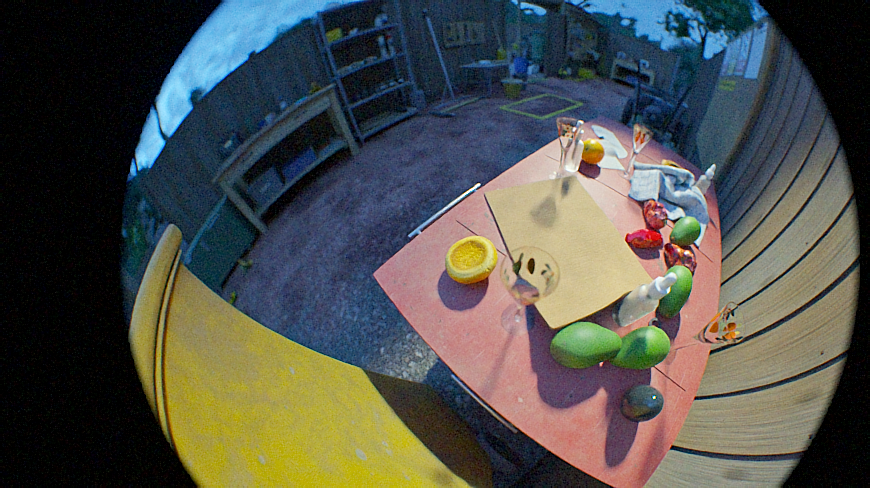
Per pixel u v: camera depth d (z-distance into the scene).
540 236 0.340
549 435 0.188
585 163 0.462
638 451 0.152
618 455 0.156
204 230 0.664
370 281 1.026
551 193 0.397
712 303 0.247
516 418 0.204
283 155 1.500
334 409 0.175
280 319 0.888
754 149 0.239
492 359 0.247
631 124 1.658
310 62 1.038
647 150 0.530
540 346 0.252
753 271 0.209
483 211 0.381
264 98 0.882
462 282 0.281
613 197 0.395
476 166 1.515
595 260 0.310
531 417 0.204
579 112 2.236
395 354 0.820
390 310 0.935
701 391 0.208
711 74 0.721
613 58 4.039
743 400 0.099
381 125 2.046
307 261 1.128
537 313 0.277
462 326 0.272
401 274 0.320
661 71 3.251
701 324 0.232
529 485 0.423
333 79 1.305
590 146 0.410
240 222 1.055
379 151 1.841
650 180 0.367
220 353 0.062
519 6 2.871
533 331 0.264
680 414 0.165
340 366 0.281
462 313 0.282
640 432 0.168
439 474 0.214
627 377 0.215
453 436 0.424
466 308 0.286
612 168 0.454
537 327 0.266
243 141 0.914
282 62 0.766
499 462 0.435
